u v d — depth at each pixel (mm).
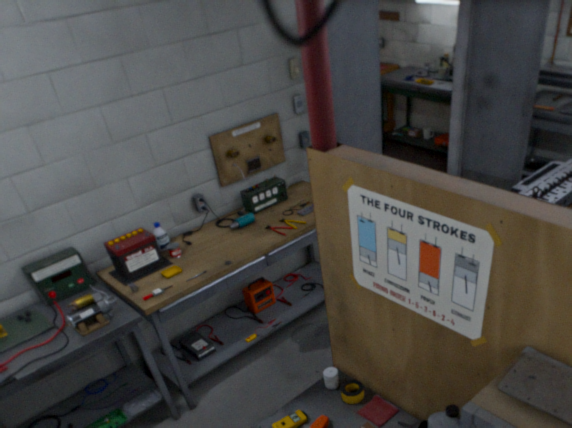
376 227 1758
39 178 2783
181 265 3231
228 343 3749
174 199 3402
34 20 2466
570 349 1456
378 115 4278
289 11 3385
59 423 3258
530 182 3743
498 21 4565
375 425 2220
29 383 2635
